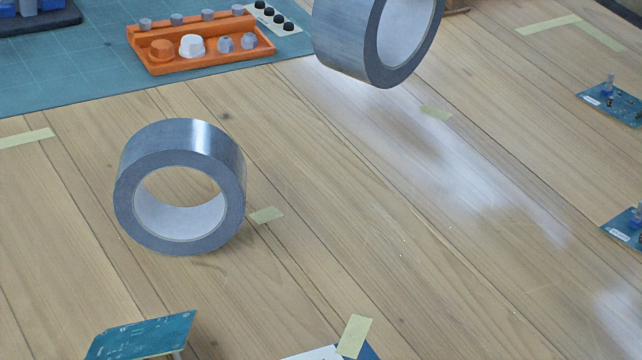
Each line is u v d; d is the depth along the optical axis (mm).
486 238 990
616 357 872
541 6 1401
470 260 962
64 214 981
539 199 1046
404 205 1024
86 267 922
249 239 967
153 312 882
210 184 1033
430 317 897
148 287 906
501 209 1029
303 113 1149
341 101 1174
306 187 1038
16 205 987
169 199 1009
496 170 1082
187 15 1314
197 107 1146
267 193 1026
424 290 925
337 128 1129
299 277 929
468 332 885
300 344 862
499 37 1322
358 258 955
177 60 1213
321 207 1013
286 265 941
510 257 969
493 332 887
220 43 1230
